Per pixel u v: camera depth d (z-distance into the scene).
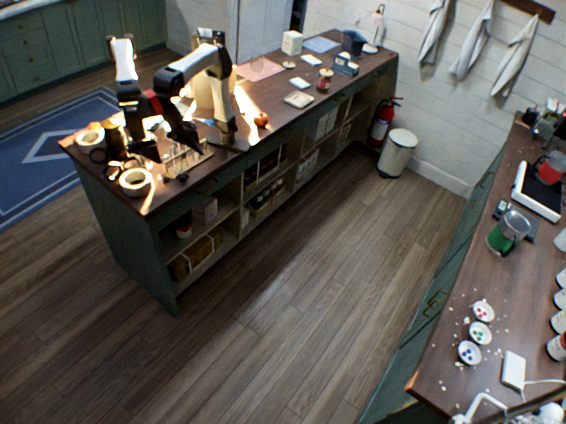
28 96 3.100
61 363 1.576
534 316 1.074
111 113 3.060
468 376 0.910
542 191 1.485
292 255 2.228
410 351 1.441
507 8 1.921
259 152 1.678
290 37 2.125
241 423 1.525
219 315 1.881
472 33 2.080
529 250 1.288
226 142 1.416
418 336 1.479
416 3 2.252
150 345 1.715
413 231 2.523
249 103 1.715
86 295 1.845
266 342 1.812
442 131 2.682
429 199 2.803
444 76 2.430
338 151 2.896
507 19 1.958
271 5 3.646
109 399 1.506
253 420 1.541
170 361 1.675
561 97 2.003
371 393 1.692
